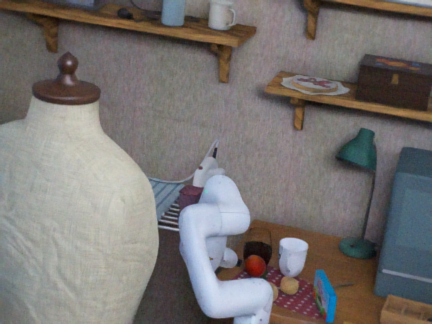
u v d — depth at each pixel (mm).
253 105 2806
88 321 1461
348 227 2842
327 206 2840
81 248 1402
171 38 2814
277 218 2900
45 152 1410
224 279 2477
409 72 2466
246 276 2505
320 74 2718
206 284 1988
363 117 2722
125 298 1480
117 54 2880
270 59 2747
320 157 2798
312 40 2694
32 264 1437
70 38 2908
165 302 3110
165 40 2821
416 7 2387
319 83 2607
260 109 2804
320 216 2857
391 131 2712
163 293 3102
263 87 2780
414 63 2574
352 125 2739
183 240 2066
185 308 3096
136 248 1440
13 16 2940
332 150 2780
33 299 1460
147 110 2910
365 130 2540
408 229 2391
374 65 2498
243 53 2765
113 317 1479
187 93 2855
